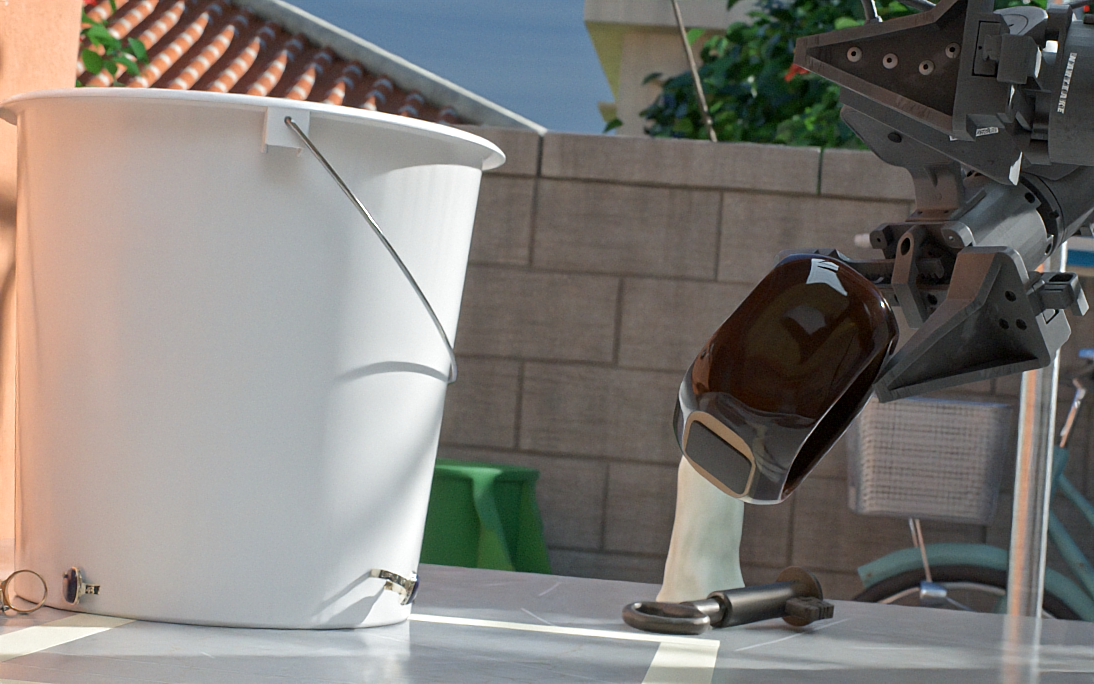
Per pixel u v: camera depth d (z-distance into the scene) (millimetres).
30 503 1068
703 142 4396
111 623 1005
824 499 4352
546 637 1098
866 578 4028
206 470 1022
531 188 4442
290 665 903
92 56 5628
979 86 751
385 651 980
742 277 4390
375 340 1053
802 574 1265
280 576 1034
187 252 1017
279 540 1033
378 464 1064
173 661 886
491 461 4425
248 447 1024
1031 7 1004
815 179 4369
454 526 3643
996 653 1202
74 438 1040
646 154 4406
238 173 1016
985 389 4329
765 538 4360
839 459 4353
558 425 4414
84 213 1036
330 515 1046
